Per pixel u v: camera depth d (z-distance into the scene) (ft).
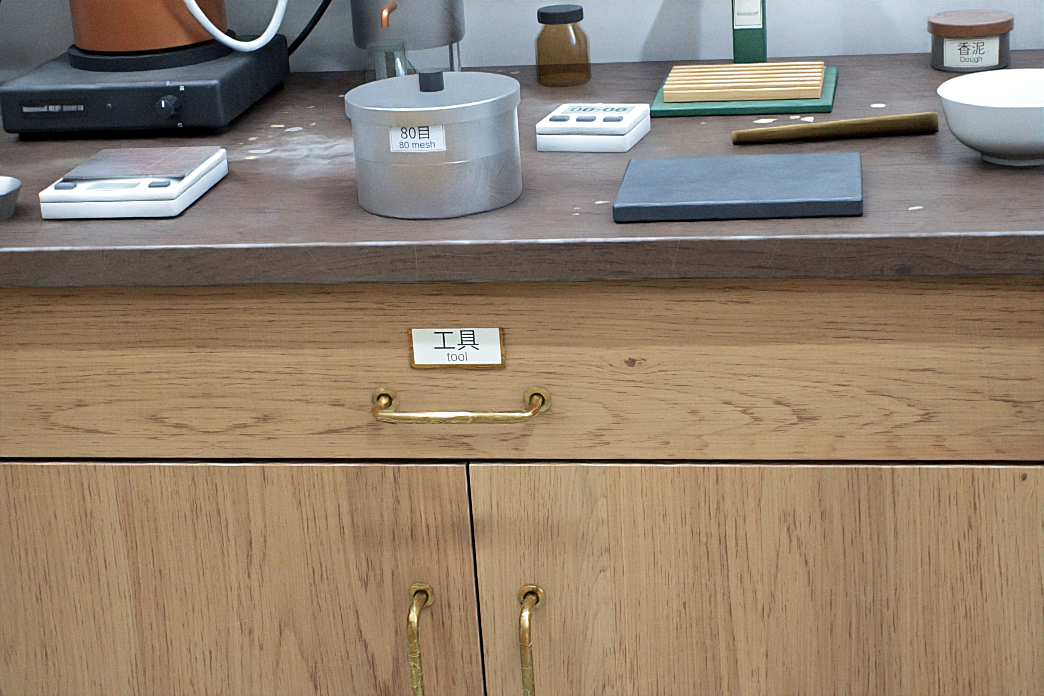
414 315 4.883
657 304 4.775
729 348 4.780
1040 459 4.741
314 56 6.722
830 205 4.705
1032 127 4.918
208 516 5.145
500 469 4.973
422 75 4.987
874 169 5.094
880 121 5.356
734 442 4.852
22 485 5.204
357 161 5.012
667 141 5.506
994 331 4.663
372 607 5.150
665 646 5.050
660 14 6.492
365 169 4.972
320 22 6.683
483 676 5.177
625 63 6.513
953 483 4.794
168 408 5.068
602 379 4.856
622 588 5.020
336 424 5.007
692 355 4.800
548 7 6.264
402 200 4.922
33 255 4.924
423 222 4.905
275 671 5.255
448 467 4.994
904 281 4.661
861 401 4.768
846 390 4.765
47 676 5.373
